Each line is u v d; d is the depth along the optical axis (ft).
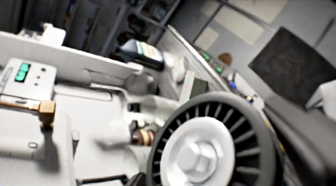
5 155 0.428
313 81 2.506
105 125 2.117
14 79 1.207
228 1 4.602
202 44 5.270
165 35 2.285
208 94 0.211
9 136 0.505
